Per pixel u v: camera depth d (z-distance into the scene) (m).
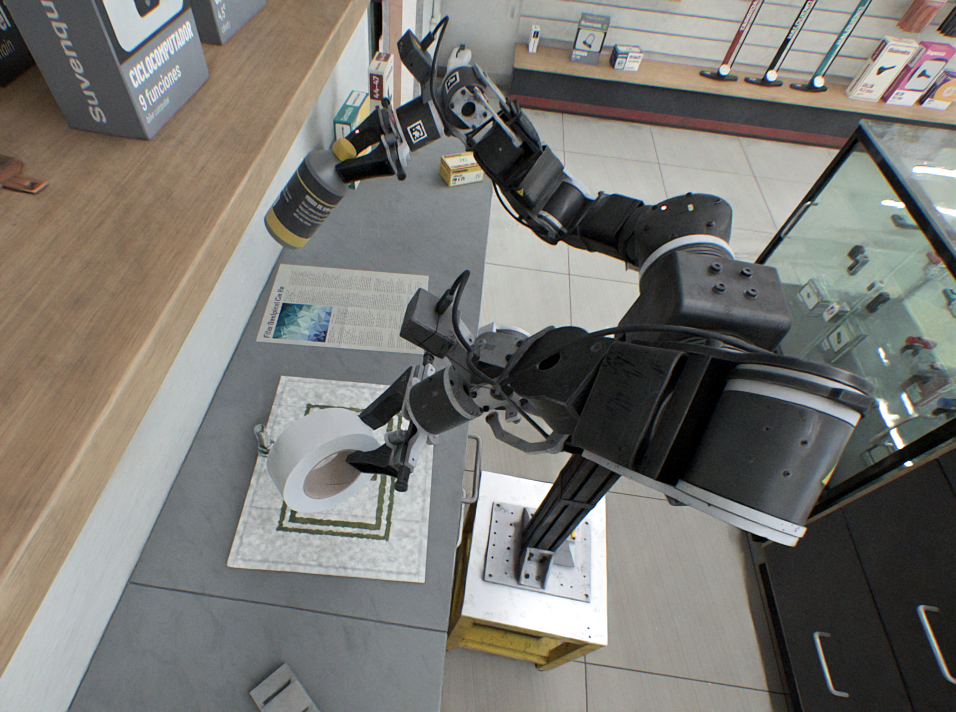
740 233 2.656
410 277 0.952
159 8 0.273
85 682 0.553
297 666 0.575
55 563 0.169
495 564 1.085
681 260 0.483
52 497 0.165
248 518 0.666
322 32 0.381
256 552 0.641
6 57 0.304
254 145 0.288
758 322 0.449
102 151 0.275
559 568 1.089
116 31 0.246
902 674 1.048
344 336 0.859
